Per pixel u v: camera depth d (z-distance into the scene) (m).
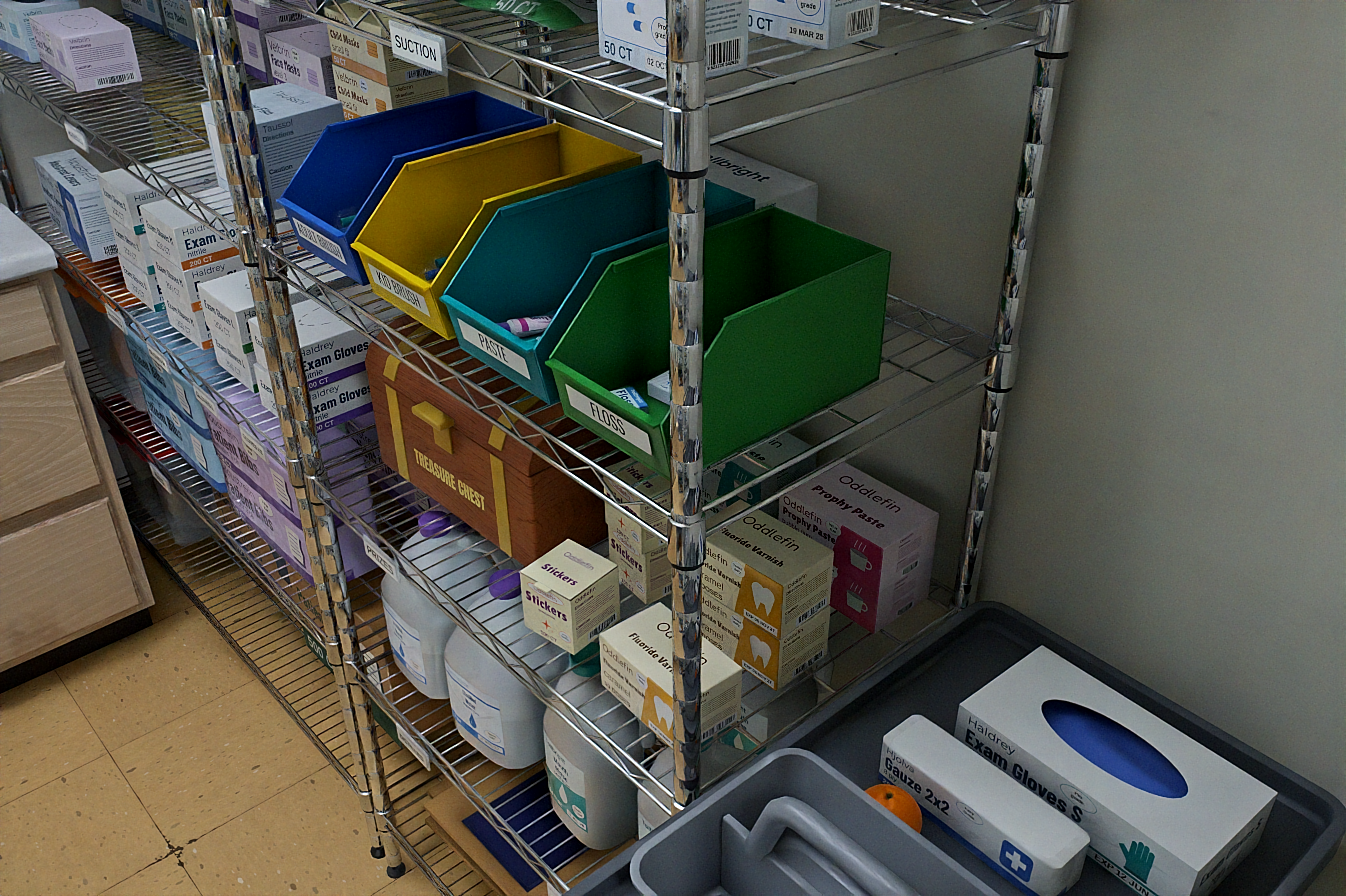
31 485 2.176
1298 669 1.099
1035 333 1.183
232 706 2.372
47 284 2.073
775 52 1.305
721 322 1.177
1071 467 1.210
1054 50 1.020
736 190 1.273
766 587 1.195
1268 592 1.093
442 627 1.626
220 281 1.779
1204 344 1.051
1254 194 0.970
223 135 1.383
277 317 1.464
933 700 1.214
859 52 1.219
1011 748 1.080
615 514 1.345
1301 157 0.932
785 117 0.844
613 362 1.099
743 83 1.359
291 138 1.479
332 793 2.187
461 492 1.474
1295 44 0.905
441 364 1.170
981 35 1.106
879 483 1.357
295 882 2.027
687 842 0.979
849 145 1.274
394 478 2.071
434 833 1.913
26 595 2.255
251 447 1.701
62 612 2.318
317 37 1.870
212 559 2.763
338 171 1.402
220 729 2.321
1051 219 1.121
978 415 1.277
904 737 1.100
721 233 1.120
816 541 1.335
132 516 2.859
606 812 1.440
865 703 1.201
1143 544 1.178
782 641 1.217
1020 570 1.313
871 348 1.105
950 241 1.220
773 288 1.196
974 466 1.265
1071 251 1.118
